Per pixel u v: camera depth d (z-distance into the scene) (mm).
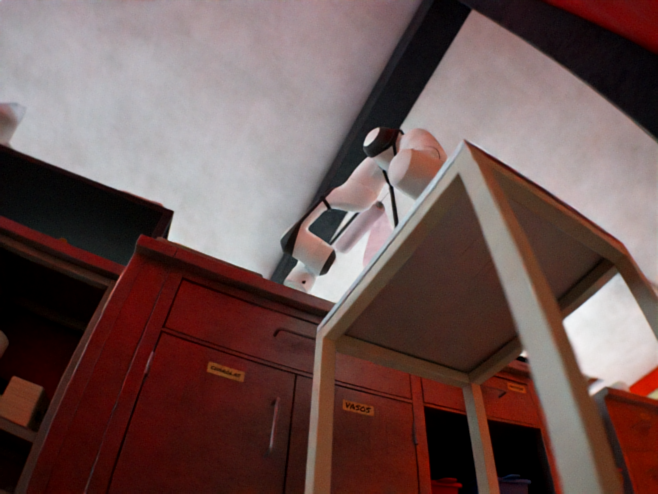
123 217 1453
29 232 904
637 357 4149
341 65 2313
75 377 639
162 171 2830
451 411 956
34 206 1434
